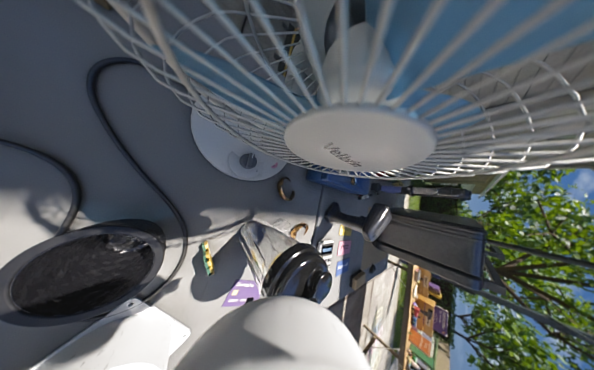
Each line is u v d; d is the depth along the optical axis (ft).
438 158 0.222
